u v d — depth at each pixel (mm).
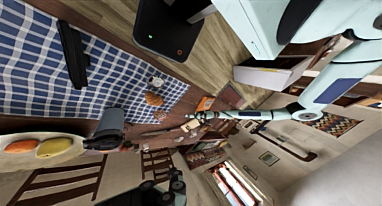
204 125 1055
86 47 292
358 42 249
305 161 2486
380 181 1289
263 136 3245
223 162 2775
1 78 253
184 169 1867
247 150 3609
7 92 272
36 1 215
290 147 2939
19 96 287
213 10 544
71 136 423
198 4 537
